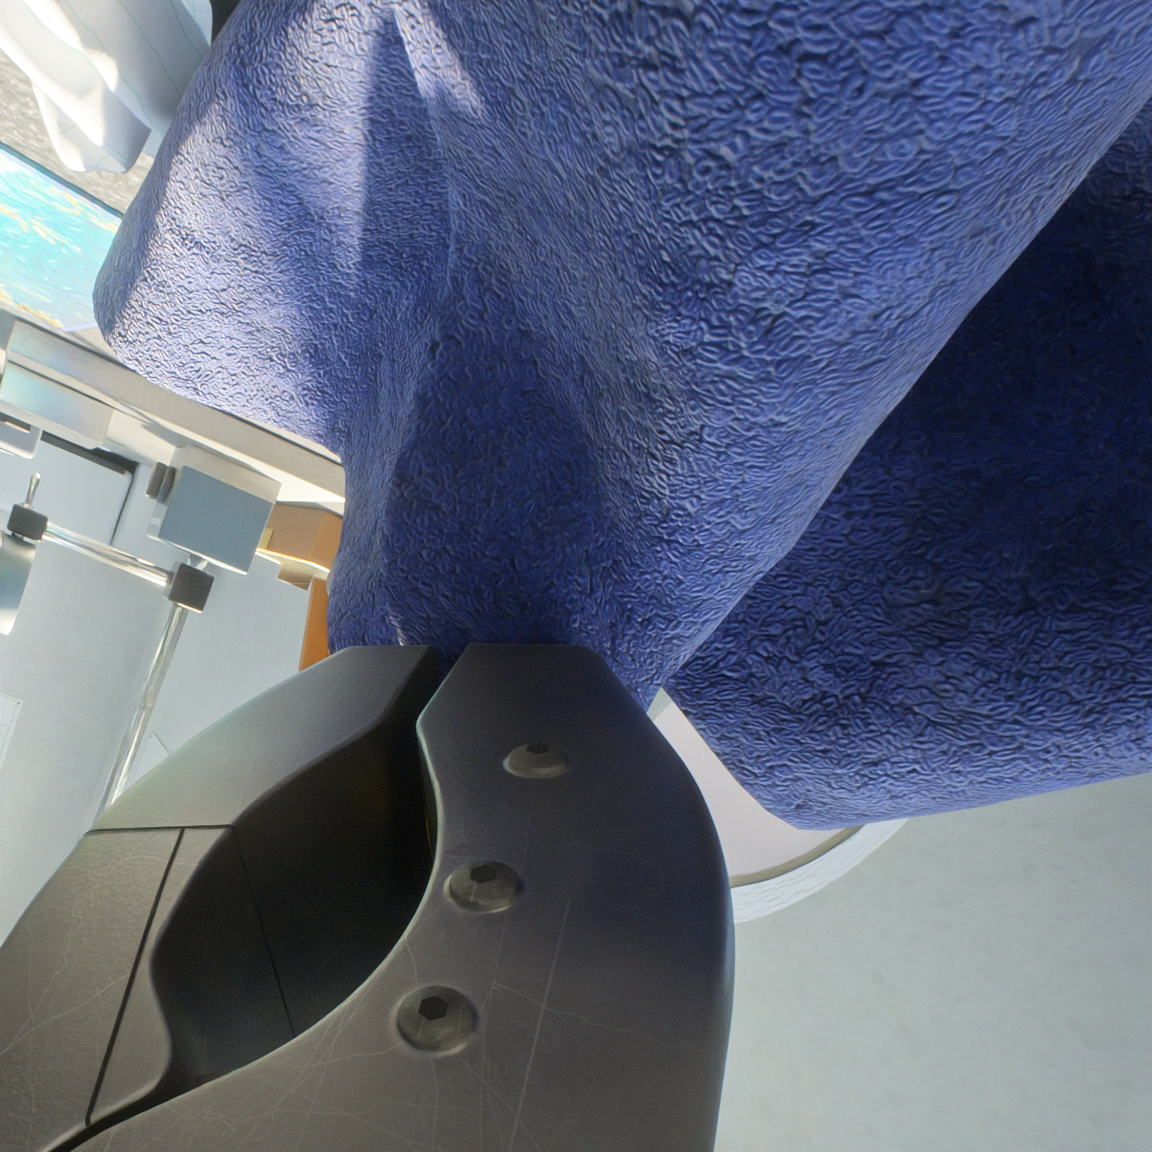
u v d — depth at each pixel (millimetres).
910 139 70
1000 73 65
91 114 162
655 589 122
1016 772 119
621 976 76
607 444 115
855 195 75
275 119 128
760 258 82
